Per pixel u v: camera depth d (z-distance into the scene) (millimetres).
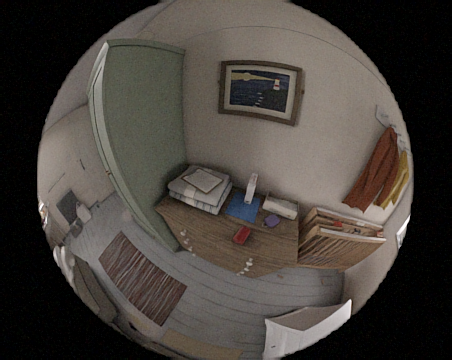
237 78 464
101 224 1075
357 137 318
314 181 597
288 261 410
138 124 447
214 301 682
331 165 493
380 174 233
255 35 253
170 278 825
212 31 283
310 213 630
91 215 1102
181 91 613
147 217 674
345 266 524
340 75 191
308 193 657
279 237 529
